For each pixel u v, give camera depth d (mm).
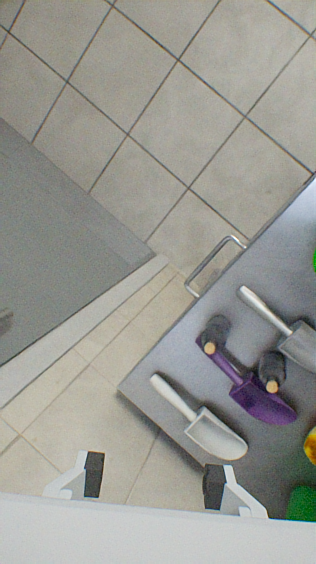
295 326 654
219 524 186
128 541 172
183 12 1406
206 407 765
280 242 647
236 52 1395
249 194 1506
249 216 1526
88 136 1618
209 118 1475
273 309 679
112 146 1601
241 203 1522
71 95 1593
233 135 1468
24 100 1652
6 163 1405
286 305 671
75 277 1143
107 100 1560
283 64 1365
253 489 784
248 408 716
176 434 800
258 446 756
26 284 985
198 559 168
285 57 1358
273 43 1357
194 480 853
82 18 1504
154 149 1559
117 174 1626
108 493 703
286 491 765
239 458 774
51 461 681
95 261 1285
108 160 1621
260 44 1368
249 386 726
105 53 1516
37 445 686
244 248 700
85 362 907
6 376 732
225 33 1389
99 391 868
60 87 1597
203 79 1447
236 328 706
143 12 1442
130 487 740
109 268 1309
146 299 1306
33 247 1123
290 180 1455
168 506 762
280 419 725
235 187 1513
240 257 671
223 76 1426
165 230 1632
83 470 222
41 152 1692
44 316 939
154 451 842
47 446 696
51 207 1372
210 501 228
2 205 1185
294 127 1407
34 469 652
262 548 176
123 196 1643
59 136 1652
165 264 1587
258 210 1512
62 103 1612
